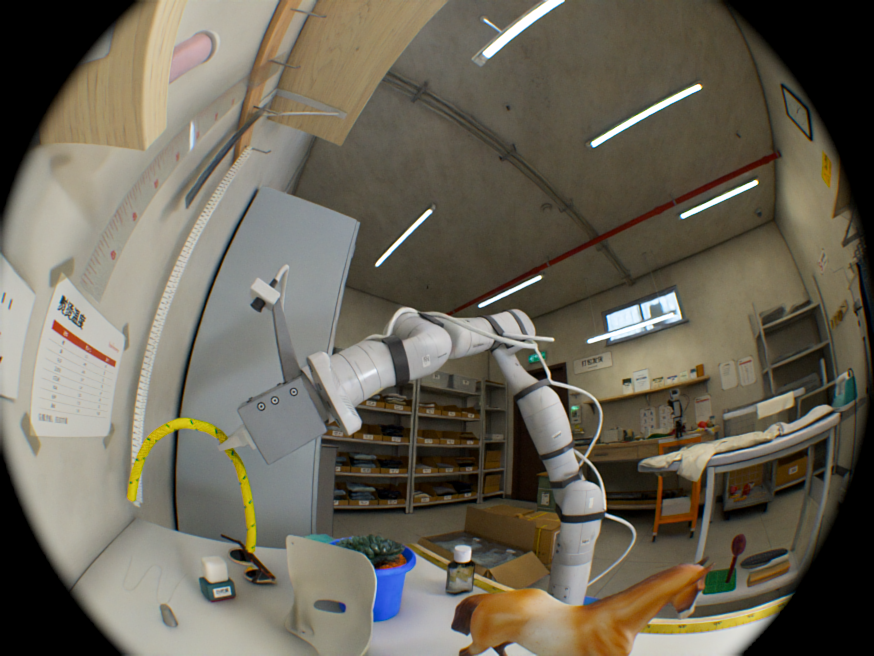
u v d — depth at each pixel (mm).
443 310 4519
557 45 913
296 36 303
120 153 100
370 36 343
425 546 1629
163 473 397
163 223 269
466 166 1989
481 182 2135
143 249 234
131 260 209
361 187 2233
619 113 1245
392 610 227
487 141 1682
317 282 883
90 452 123
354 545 272
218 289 675
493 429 4668
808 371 810
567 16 687
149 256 259
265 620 152
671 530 1385
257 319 734
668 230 2188
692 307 2374
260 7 126
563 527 434
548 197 2113
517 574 1186
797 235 800
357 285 3887
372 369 332
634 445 2135
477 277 3553
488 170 2006
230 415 618
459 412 3992
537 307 4207
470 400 4704
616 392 3064
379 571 229
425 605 261
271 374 722
